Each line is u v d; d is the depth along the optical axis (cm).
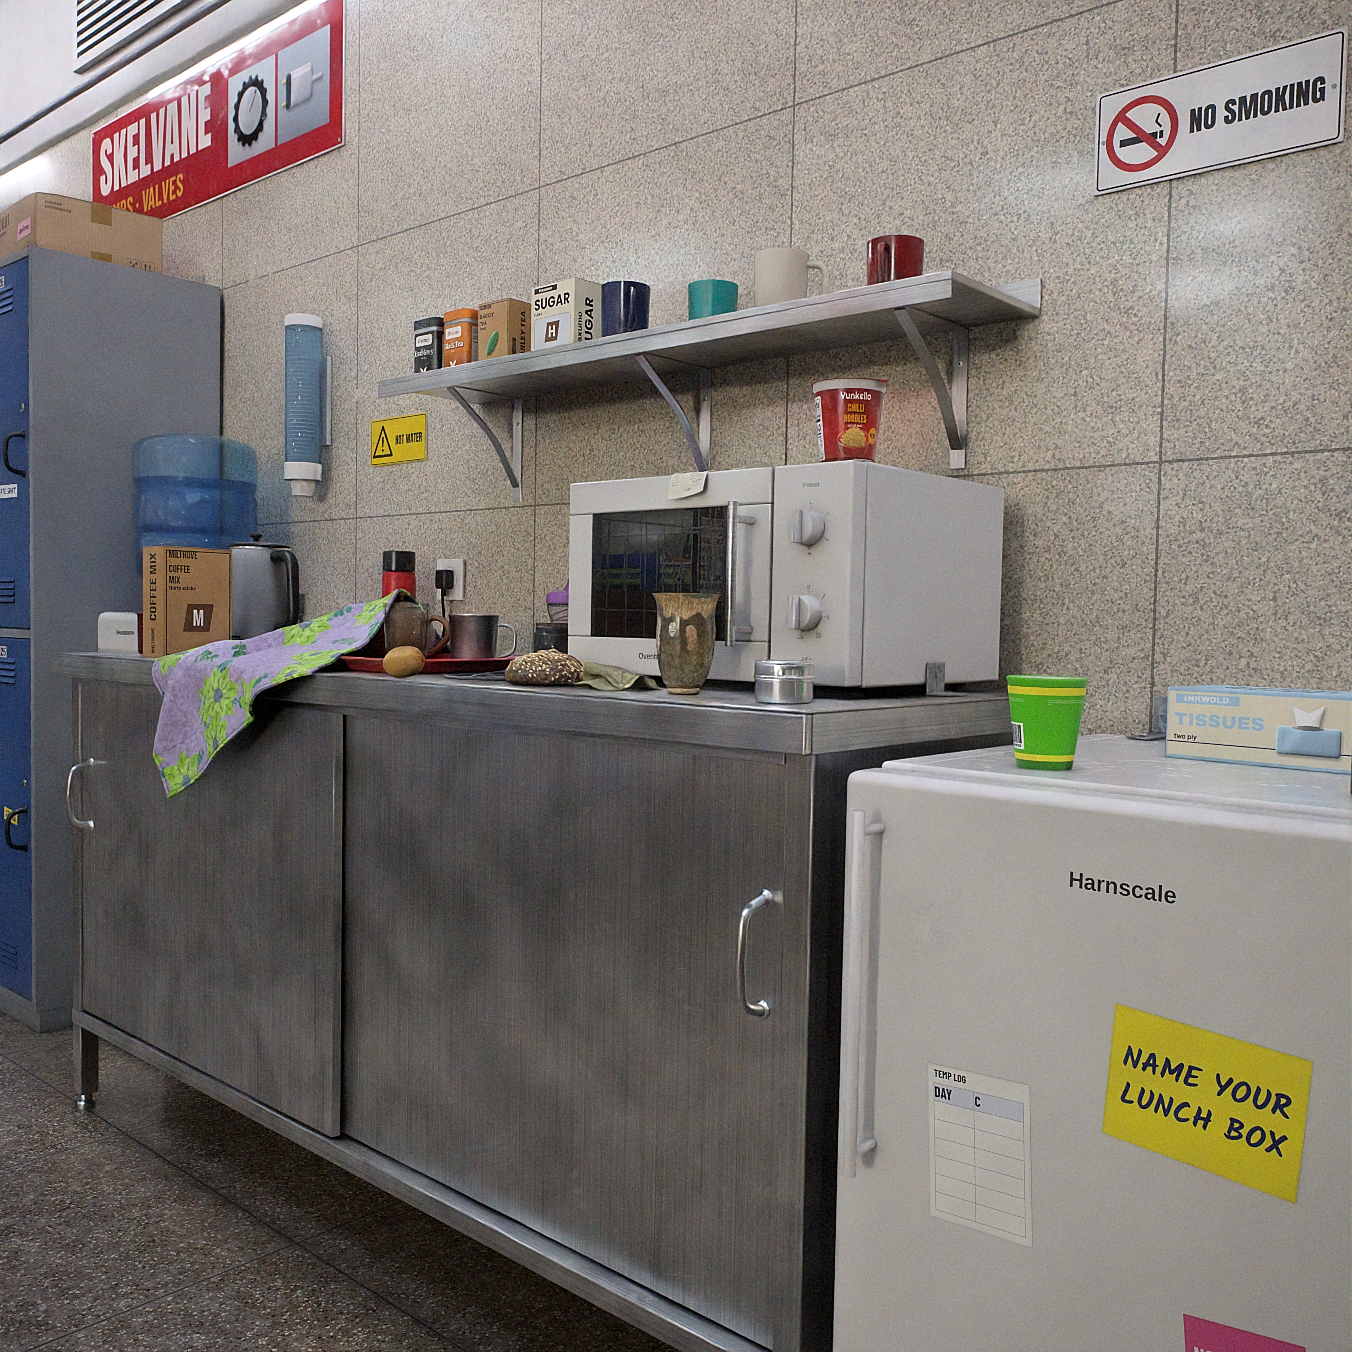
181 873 216.8
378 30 270.6
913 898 115.0
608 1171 150.9
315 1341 169.9
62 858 292.6
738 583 150.3
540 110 236.9
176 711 205.3
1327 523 147.5
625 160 222.3
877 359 188.3
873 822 117.7
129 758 229.2
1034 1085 107.4
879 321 175.0
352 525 281.4
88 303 291.3
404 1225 202.6
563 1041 155.7
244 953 203.1
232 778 204.4
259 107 302.5
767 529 147.2
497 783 163.1
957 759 127.4
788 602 142.7
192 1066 216.4
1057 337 169.3
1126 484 163.4
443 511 259.3
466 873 167.8
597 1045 151.7
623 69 222.2
